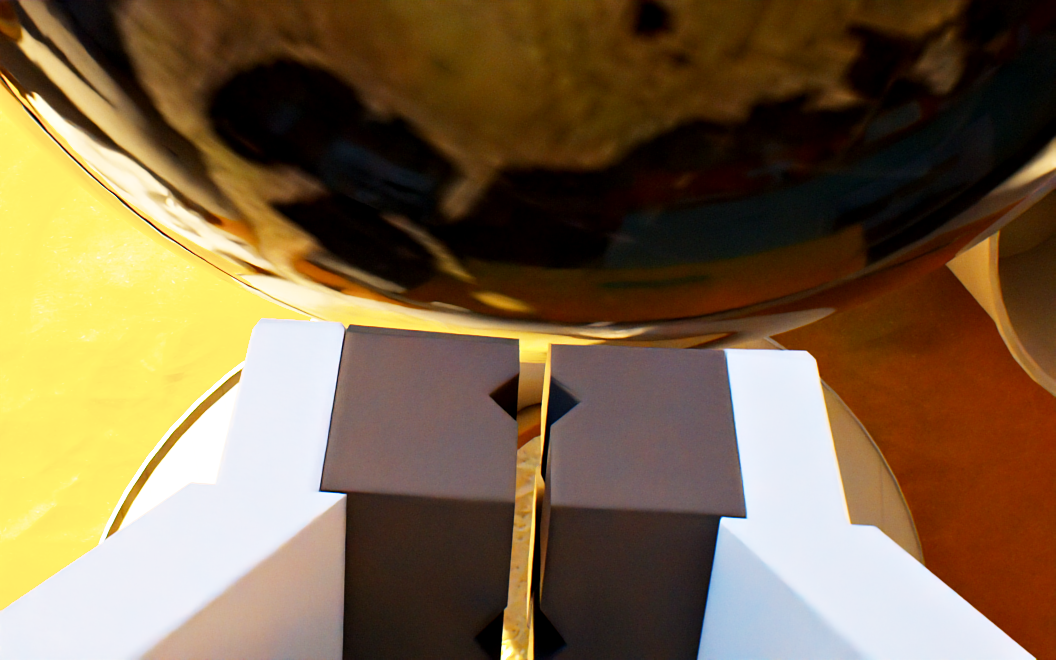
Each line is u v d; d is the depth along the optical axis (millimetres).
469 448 95
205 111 199
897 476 451
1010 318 398
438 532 93
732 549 90
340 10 183
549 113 186
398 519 92
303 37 186
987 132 199
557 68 182
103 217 423
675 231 200
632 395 100
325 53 187
